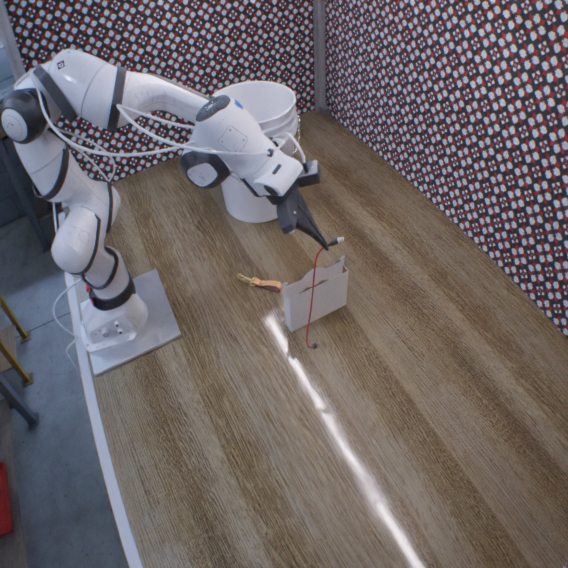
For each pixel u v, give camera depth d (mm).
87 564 1526
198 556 842
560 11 787
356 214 1518
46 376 2133
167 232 1511
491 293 1260
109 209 1019
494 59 1036
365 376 1111
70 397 2050
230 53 1654
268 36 1683
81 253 929
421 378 1095
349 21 1565
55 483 1754
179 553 845
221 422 1049
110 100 710
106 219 1010
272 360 1158
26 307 2459
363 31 1514
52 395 2057
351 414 1045
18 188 2417
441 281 1302
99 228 980
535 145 1025
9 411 1754
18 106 677
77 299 1332
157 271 1391
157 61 1526
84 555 1550
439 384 1079
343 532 865
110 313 1145
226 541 863
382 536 852
